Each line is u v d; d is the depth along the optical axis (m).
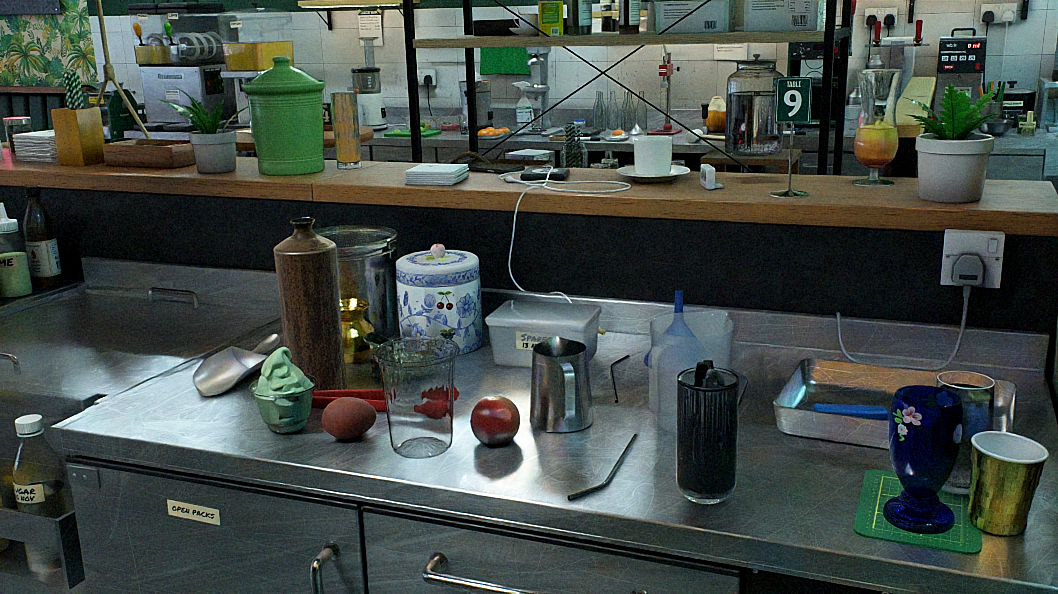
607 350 1.791
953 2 4.858
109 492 1.517
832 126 4.834
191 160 2.388
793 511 1.207
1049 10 4.725
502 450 1.395
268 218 2.146
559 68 5.652
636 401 1.555
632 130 5.213
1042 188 1.797
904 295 1.708
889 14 4.932
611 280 1.895
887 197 1.761
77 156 2.407
